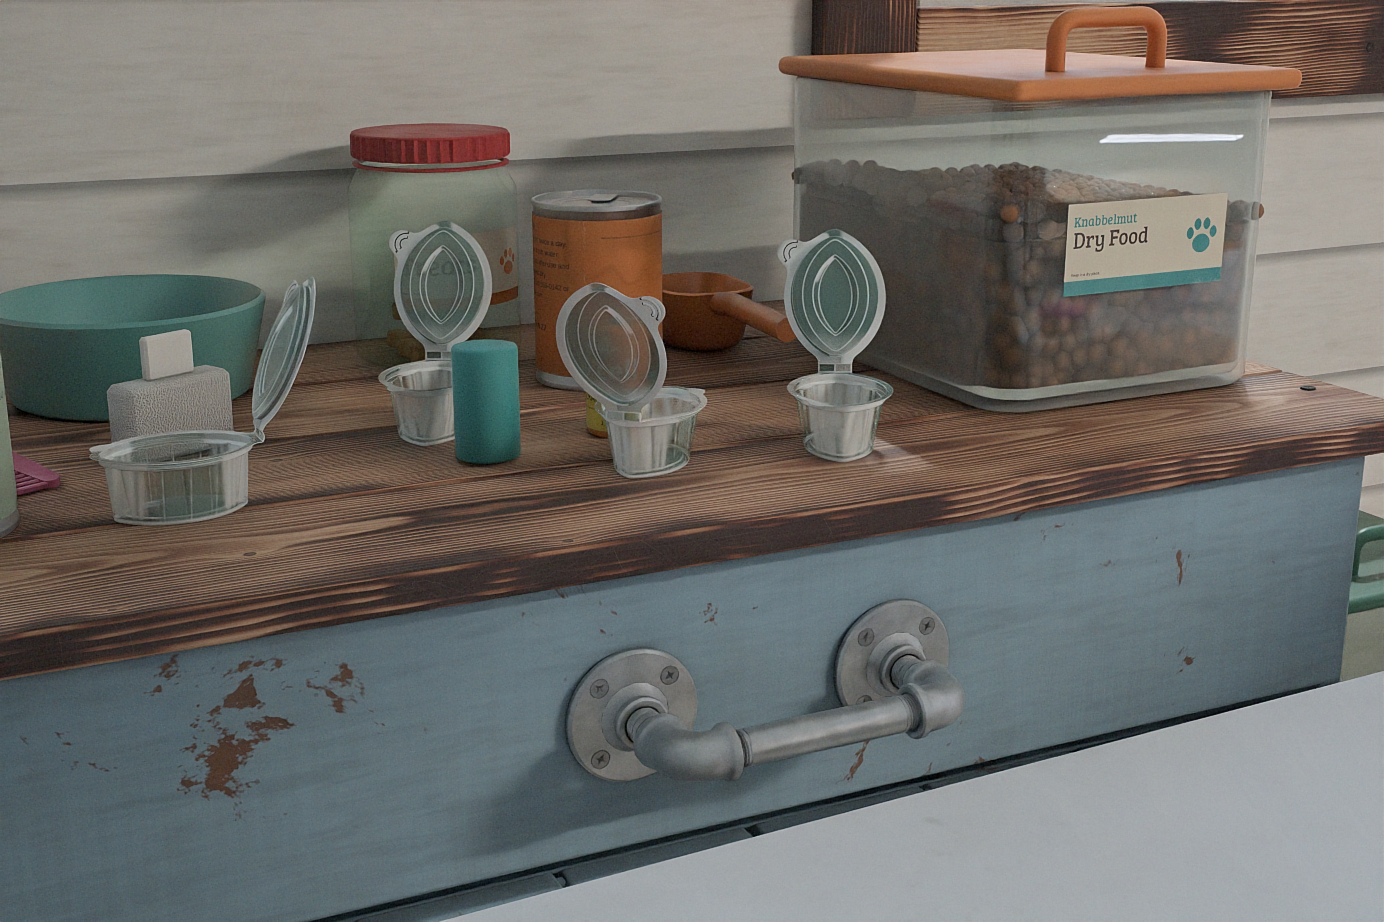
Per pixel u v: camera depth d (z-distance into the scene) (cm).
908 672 82.5
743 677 81.6
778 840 67.8
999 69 97.2
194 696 70.1
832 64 105.0
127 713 69.0
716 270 125.4
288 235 111.2
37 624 65.8
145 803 70.3
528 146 116.8
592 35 116.8
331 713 72.9
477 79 114.1
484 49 113.8
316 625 70.0
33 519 77.9
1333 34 142.6
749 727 75.9
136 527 76.9
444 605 72.2
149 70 105.1
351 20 109.6
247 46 107.2
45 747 67.9
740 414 95.7
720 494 81.5
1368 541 126.6
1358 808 70.4
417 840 76.2
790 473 84.8
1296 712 79.3
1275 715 79.0
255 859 73.1
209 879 72.4
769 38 122.6
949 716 79.2
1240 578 94.3
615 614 77.7
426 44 112.0
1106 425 93.5
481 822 77.4
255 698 71.2
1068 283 94.1
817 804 88.2
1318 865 66.0
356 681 73.0
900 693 79.9
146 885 71.2
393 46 111.1
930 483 83.2
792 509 79.3
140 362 92.5
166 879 71.5
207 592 69.1
